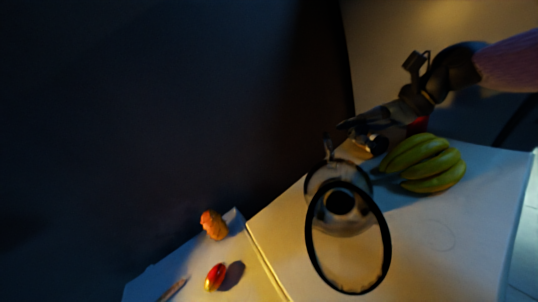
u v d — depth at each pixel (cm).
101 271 46.3
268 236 37.3
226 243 48.5
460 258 19.2
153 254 55.9
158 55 39.4
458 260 19.2
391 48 54.1
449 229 22.7
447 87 18.6
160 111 44.3
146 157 45.9
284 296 31.1
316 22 61.5
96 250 43.8
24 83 26.8
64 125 32.0
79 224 39.4
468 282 17.2
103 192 41.4
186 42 41.9
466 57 15.4
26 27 25.3
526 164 24.8
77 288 43.4
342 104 86.2
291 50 60.0
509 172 24.7
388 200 32.5
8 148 28.3
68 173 35.0
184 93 46.3
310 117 76.5
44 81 28.0
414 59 16.6
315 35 63.3
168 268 47.3
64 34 27.5
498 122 38.6
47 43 26.7
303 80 67.5
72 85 30.8
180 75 44.1
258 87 58.1
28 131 28.9
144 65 38.4
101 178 40.3
